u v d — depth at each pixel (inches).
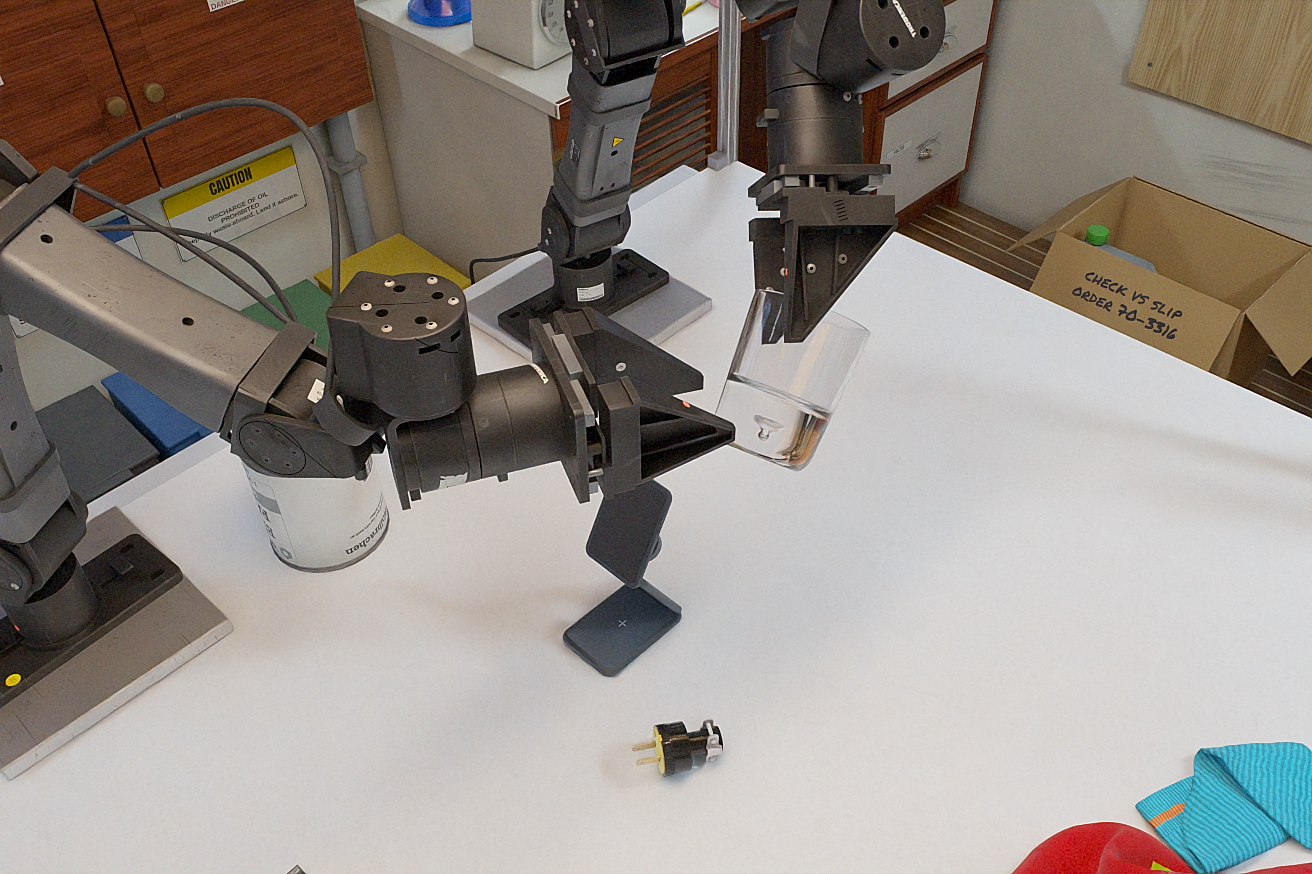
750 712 37.06
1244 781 34.19
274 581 41.44
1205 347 86.86
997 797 34.73
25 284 26.62
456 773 35.76
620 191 45.48
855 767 35.56
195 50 71.78
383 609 40.41
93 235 27.90
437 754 36.25
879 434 46.08
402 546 42.48
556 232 47.44
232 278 28.65
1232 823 33.32
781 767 35.63
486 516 43.45
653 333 49.98
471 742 36.53
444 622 39.94
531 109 74.58
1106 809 34.36
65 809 35.22
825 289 29.47
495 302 51.85
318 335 81.64
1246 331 88.35
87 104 68.78
